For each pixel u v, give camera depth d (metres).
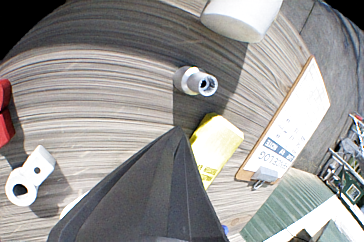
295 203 1.408
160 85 0.132
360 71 1.307
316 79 0.200
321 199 2.218
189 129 0.193
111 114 0.130
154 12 0.063
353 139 4.908
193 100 0.163
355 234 2.034
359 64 1.101
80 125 0.119
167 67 0.119
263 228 0.856
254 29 0.067
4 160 0.078
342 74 1.285
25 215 0.135
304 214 1.310
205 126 0.180
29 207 0.134
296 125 0.290
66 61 0.064
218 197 0.356
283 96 0.215
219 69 0.142
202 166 0.209
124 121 0.143
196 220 0.066
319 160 3.562
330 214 1.834
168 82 0.133
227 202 0.397
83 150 0.139
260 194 0.475
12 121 0.064
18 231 0.137
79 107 0.106
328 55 0.924
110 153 0.161
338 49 0.813
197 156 0.194
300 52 0.144
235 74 0.155
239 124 0.226
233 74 0.154
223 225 0.474
